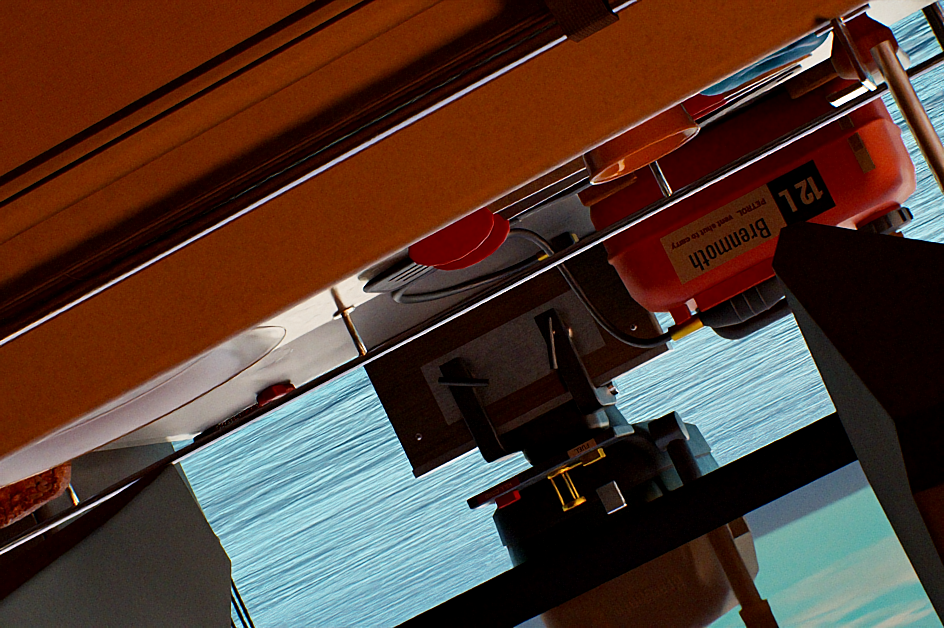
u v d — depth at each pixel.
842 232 0.176
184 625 0.191
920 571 0.166
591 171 1.533
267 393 3.487
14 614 0.170
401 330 3.568
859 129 3.027
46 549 0.183
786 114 3.047
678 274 3.079
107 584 0.182
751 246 3.057
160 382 1.888
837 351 0.139
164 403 1.928
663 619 1.386
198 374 1.900
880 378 0.126
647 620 1.385
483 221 1.784
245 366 1.903
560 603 1.386
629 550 1.390
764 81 1.791
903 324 0.137
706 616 1.388
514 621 1.389
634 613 1.385
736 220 3.062
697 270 3.073
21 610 0.171
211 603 0.198
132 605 0.185
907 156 3.190
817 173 3.038
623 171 1.575
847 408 0.160
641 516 1.394
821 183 3.037
